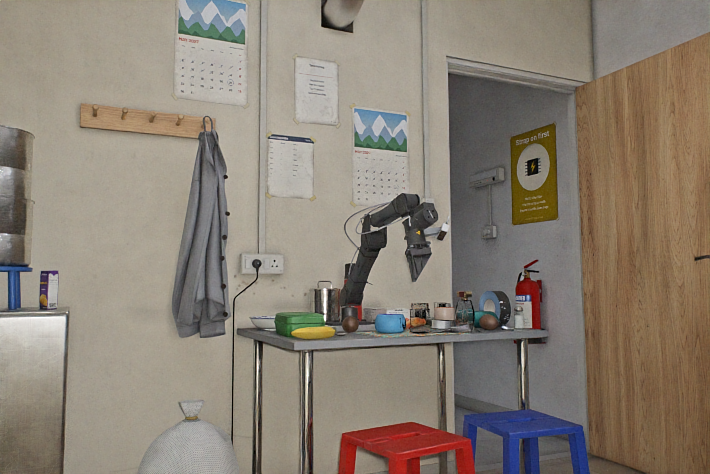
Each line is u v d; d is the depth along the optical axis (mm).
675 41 2948
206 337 2319
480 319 2216
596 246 3189
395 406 2689
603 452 3102
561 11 3337
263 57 2544
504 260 4060
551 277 3657
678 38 2934
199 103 2424
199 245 2192
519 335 2151
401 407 2701
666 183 2806
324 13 2686
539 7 3268
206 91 2439
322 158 2637
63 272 2161
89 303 2189
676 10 2949
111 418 2188
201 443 2037
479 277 4303
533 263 3668
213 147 2318
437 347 2720
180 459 1997
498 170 4069
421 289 2798
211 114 2441
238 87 2498
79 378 2154
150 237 2299
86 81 2248
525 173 3898
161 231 2318
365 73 2766
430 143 2888
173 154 2362
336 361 2585
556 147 3655
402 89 2845
